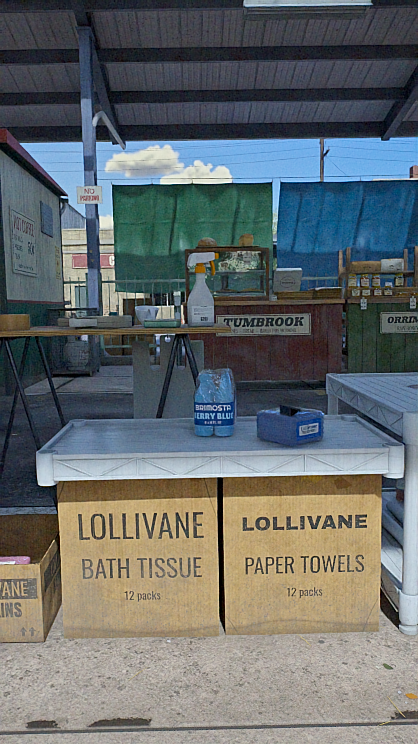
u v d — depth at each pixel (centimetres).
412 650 133.4
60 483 136.3
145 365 218.4
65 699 118.7
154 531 137.6
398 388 184.0
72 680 124.7
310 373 555.4
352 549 138.9
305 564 139.1
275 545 138.4
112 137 1078.8
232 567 138.8
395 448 129.6
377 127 1100.7
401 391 177.5
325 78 960.5
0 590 137.3
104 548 138.2
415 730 108.5
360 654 132.2
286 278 573.4
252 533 138.0
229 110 1051.8
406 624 139.5
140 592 139.4
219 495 155.8
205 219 846.2
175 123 1093.0
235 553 138.4
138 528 137.6
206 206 840.4
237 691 120.2
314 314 549.1
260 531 138.0
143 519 137.3
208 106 1037.4
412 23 834.3
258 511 137.4
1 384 550.6
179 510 137.1
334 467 130.3
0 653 135.1
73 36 846.2
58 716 113.7
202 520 137.4
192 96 987.4
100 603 139.7
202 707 115.6
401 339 552.8
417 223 852.9
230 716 112.9
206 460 129.6
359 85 986.4
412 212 847.8
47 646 137.6
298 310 548.5
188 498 136.8
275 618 140.4
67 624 140.3
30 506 237.0
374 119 1092.5
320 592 139.9
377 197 840.8
